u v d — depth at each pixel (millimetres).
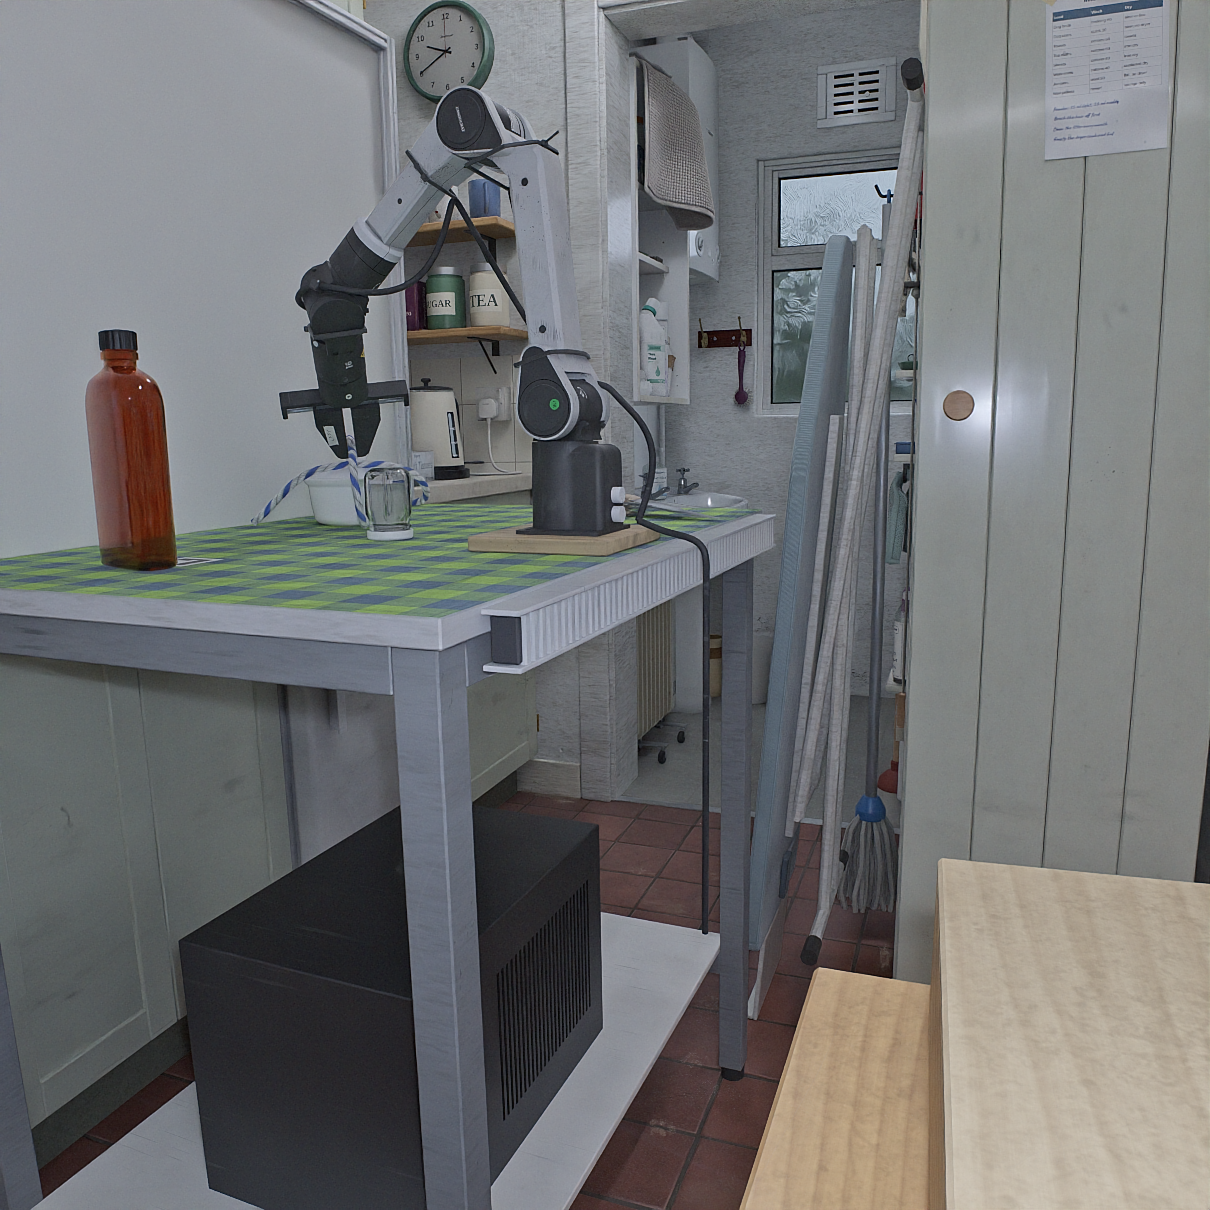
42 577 847
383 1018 881
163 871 1469
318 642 686
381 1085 897
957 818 1490
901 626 2594
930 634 1458
